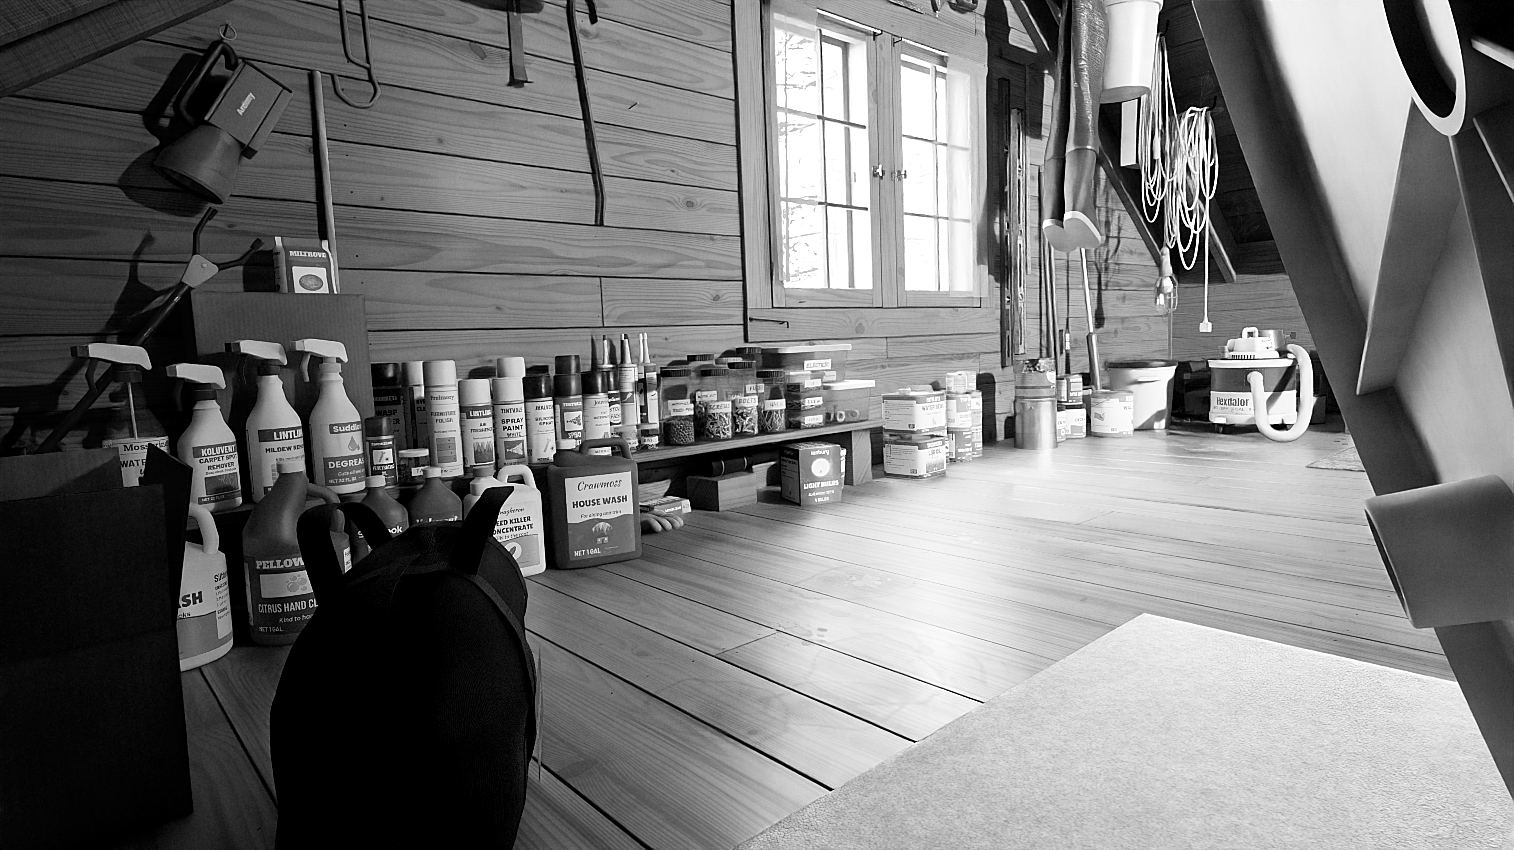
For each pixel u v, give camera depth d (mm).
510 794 633
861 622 1327
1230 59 683
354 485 1573
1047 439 3216
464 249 1961
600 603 1487
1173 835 736
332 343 1566
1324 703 980
